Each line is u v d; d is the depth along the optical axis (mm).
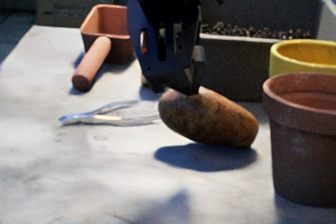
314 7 1223
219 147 892
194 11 737
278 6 1223
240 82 1016
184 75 710
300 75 818
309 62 948
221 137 863
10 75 1074
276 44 918
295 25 1228
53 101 993
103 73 1104
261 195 788
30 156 840
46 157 840
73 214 730
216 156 869
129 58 1138
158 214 740
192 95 832
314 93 824
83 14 4532
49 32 1277
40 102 988
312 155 746
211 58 1002
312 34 1230
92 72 1036
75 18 4478
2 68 1099
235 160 862
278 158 774
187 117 858
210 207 759
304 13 1225
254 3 1223
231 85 1019
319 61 947
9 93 1010
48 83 1053
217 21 1229
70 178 798
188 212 747
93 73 1038
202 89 866
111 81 1075
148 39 734
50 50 1188
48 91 1025
